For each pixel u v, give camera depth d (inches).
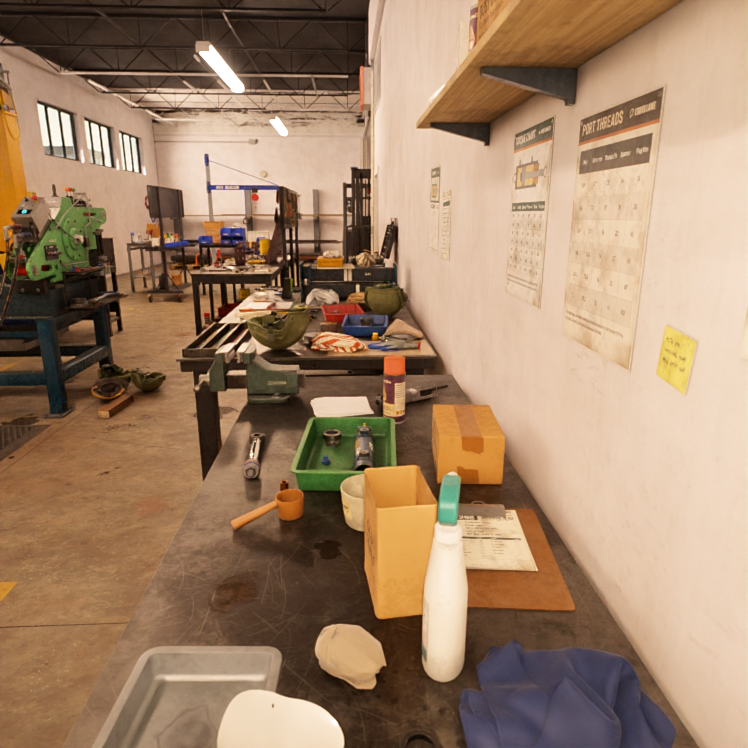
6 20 355.58
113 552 102.68
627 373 36.57
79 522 112.64
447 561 28.33
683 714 30.87
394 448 54.18
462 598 28.92
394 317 135.27
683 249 30.32
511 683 29.28
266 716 25.49
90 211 191.49
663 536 32.61
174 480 130.45
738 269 26.08
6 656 78.53
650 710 27.41
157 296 421.14
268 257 290.62
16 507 118.36
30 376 168.81
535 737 26.07
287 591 37.00
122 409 177.67
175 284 420.43
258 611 35.13
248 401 73.73
